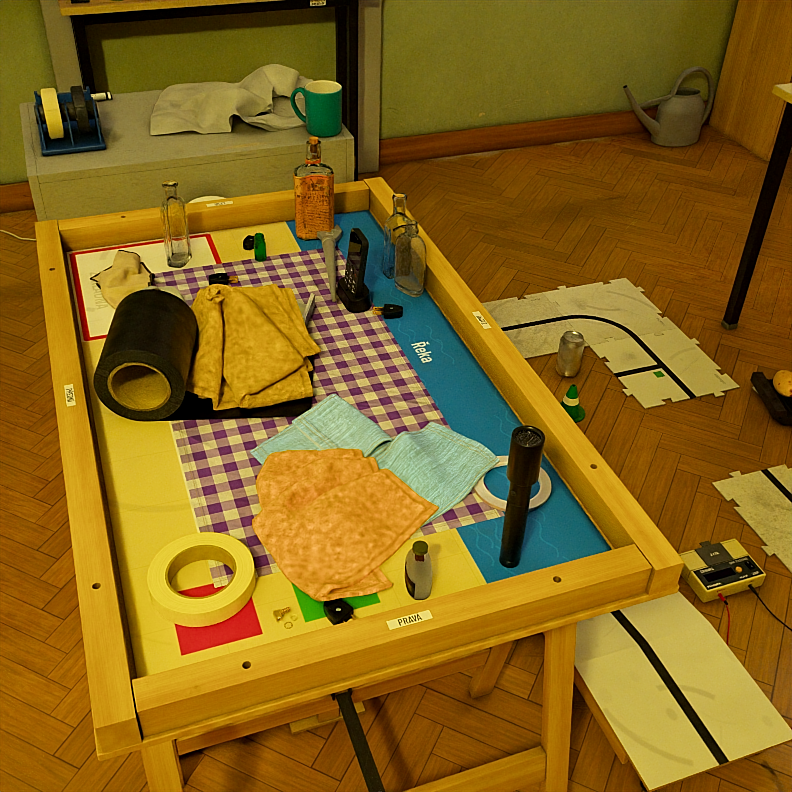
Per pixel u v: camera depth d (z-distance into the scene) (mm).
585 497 1211
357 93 3197
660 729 1634
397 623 1007
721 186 3545
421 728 1705
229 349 1377
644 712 1659
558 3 3482
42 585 1942
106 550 1078
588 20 3566
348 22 3050
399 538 1155
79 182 1830
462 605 1029
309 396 1361
